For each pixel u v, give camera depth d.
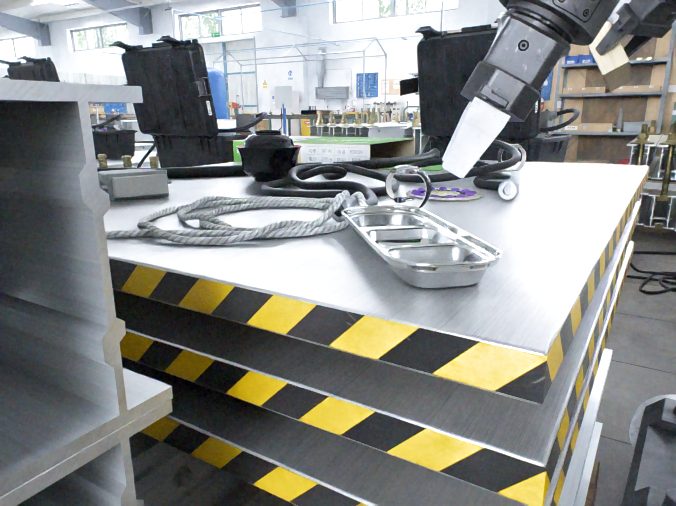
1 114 0.309
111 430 0.312
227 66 16.677
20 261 0.337
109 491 0.330
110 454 0.329
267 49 15.019
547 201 0.784
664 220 3.553
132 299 0.607
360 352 0.364
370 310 0.358
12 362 0.377
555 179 1.033
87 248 0.294
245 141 1.018
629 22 0.924
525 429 0.354
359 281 0.420
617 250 0.805
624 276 0.965
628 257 1.050
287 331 0.397
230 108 17.007
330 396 0.400
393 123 5.814
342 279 0.425
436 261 0.457
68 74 15.072
